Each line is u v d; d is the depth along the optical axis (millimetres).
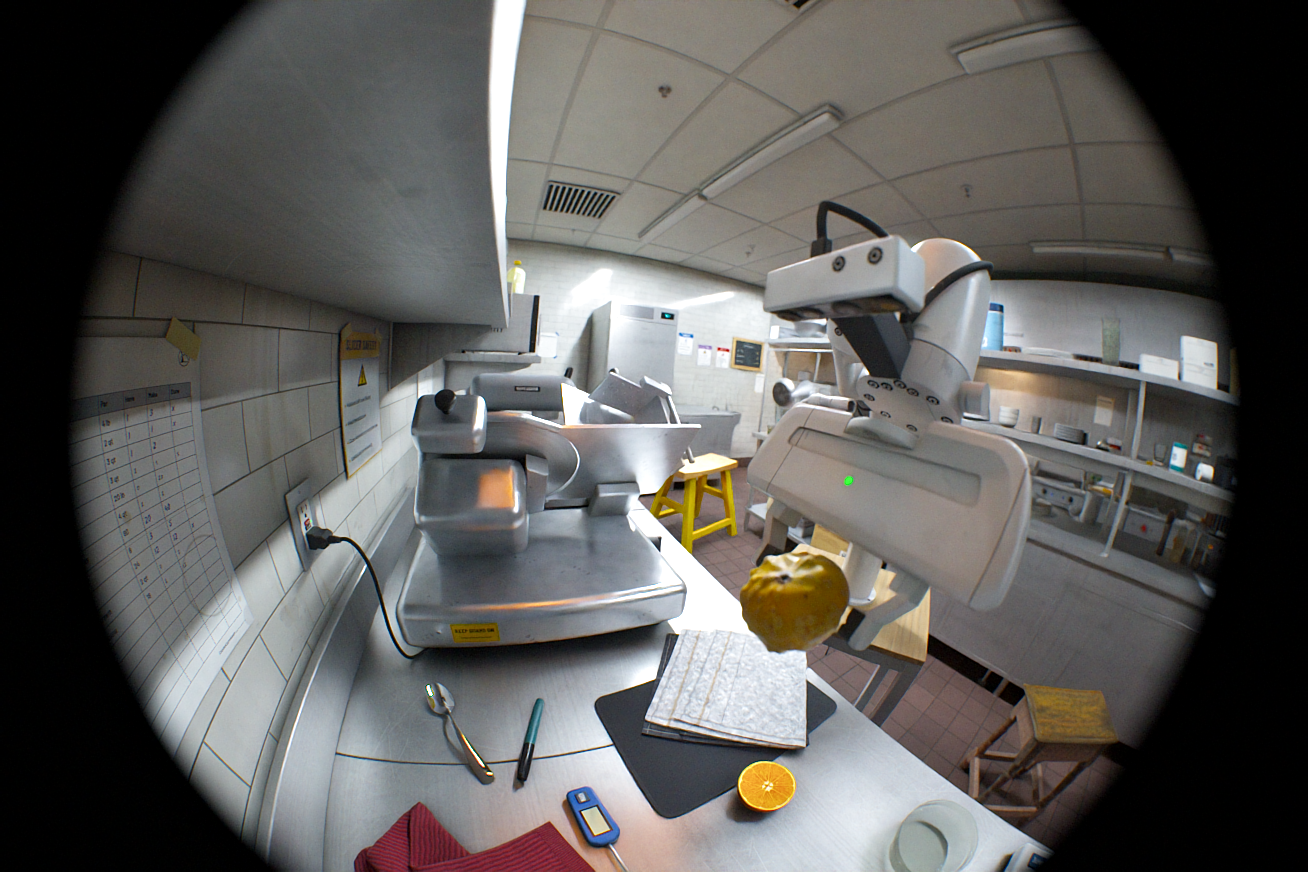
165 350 71
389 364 661
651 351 3379
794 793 235
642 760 298
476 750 267
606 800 236
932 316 155
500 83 65
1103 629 392
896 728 870
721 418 3945
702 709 375
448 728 286
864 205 1852
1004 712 679
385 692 300
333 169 74
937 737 739
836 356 501
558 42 795
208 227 58
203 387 125
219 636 93
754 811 218
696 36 767
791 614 142
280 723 119
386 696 294
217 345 138
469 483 496
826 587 147
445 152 87
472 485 495
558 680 423
